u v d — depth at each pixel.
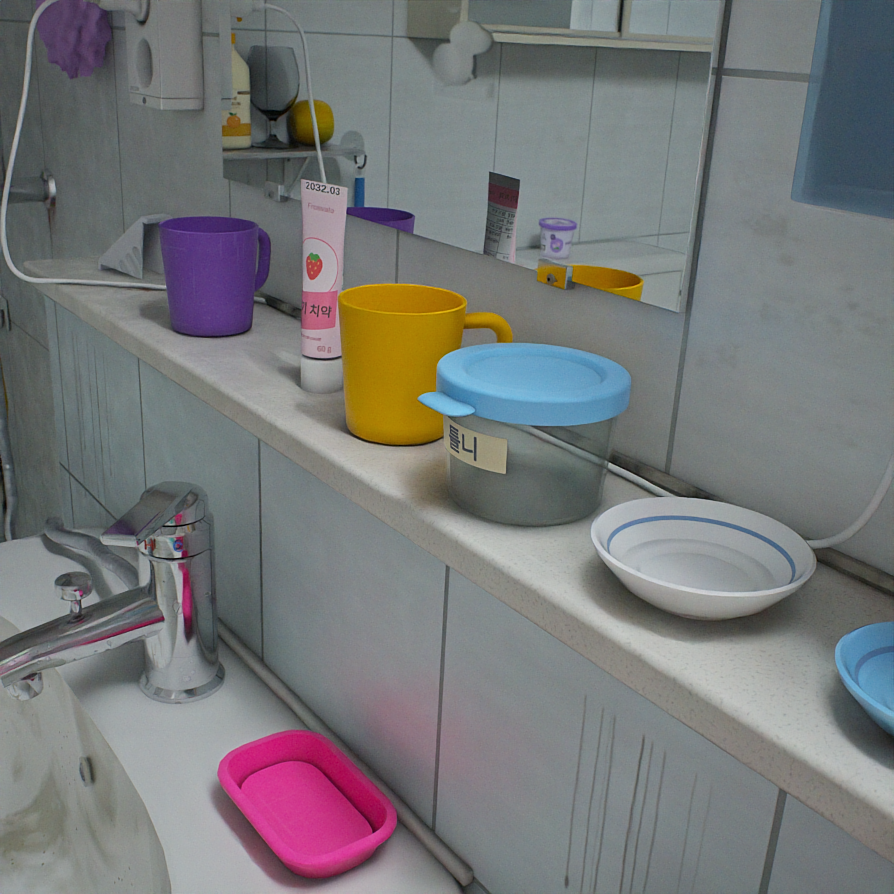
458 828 0.564
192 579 0.667
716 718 0.374
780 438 0.487
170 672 0.687
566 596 0.435
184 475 0.789
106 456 0.930
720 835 0.408
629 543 0.462
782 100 0.455
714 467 0.522
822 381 0.464
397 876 0.559
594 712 0.456
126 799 0.636
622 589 0.443
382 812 0.578
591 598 0.435
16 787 0.790
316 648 0.662
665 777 0.427
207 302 0.752
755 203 0.475
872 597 0.447
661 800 0.432
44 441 1.497
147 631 0.670
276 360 0.721
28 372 1.501
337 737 0.658
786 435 0.484
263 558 0.702
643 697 0.429
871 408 0.447
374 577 0.588
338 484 0.564
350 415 0.590
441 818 0.576
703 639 0.409
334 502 0.610
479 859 0.552
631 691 0.434
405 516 0.516
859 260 0.439
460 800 0.557
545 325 0.603
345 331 0.571
